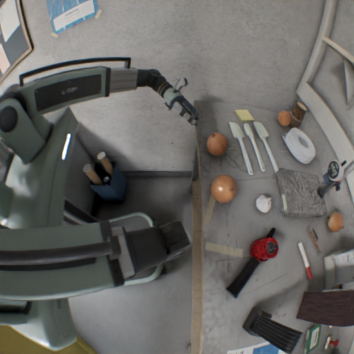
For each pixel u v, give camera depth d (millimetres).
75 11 275
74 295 112
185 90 730
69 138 342
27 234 108
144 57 565
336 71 273
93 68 296
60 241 134
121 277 153
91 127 934
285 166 494
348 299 94
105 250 141
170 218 1305
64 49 427
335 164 261
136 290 1015
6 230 87
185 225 1274
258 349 216
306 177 422
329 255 308
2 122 126
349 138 304
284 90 626
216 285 327
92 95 328
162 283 1048
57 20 269
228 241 380
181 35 475
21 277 76
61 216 258
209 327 273
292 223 389
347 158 313
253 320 243
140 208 1350
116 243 151
